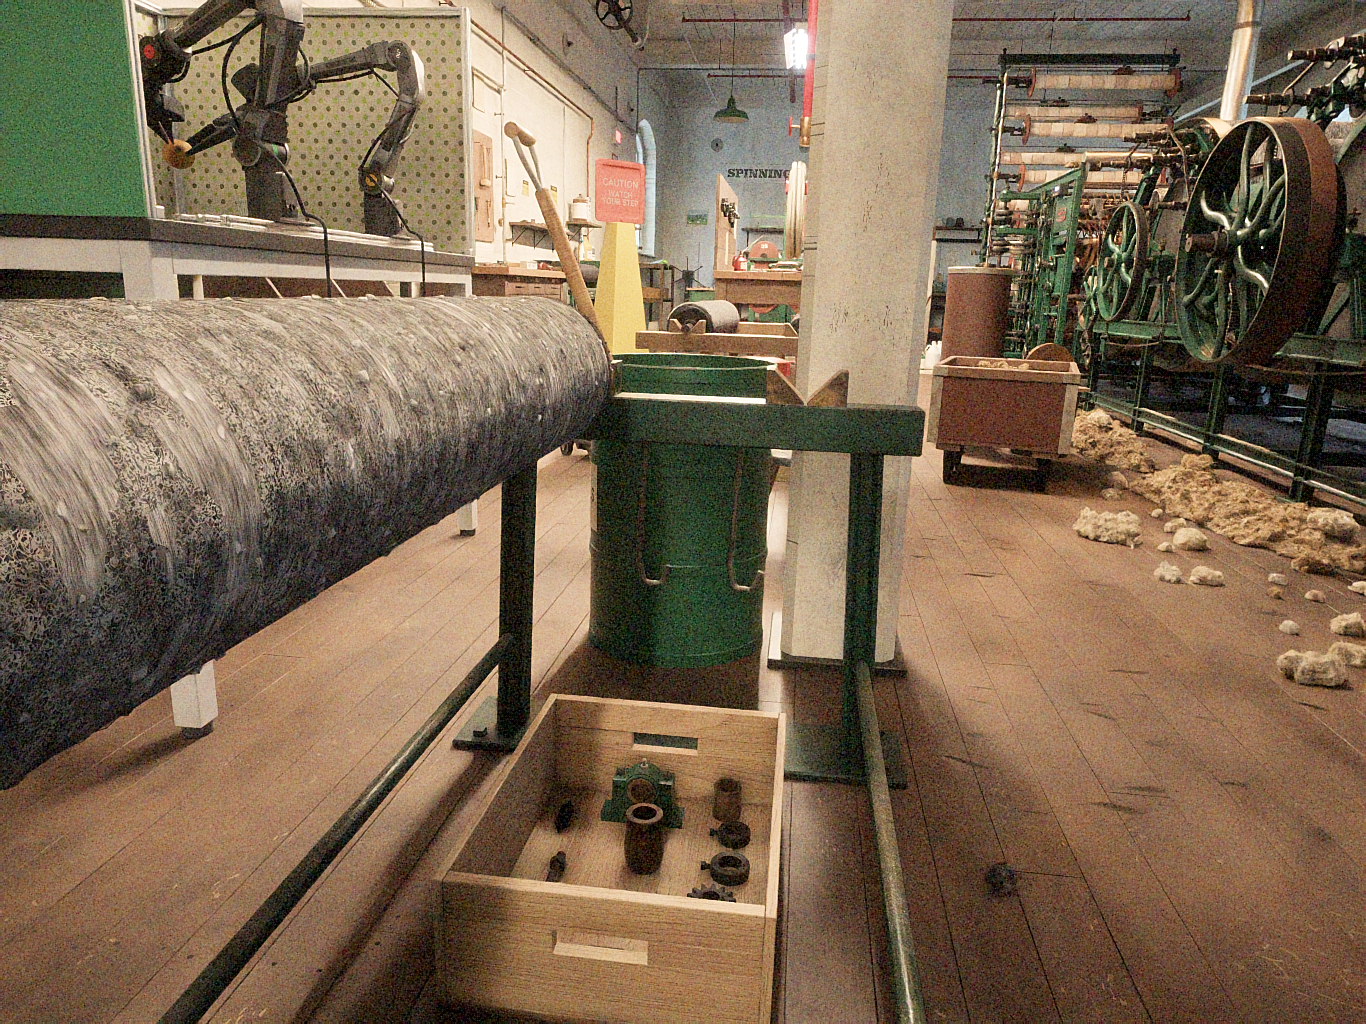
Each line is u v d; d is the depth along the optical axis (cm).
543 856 123.2
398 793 139.5
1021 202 859.3
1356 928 115.9
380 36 256.2
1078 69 1194.4
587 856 123.5
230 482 41.4
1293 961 109.8
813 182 170.7
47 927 108.7
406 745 115.3
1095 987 104.6
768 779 135.7
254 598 44.9
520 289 635.1
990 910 117.2
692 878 119.6
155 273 136.1
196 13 165.2
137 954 104.8
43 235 135.0
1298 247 305.6
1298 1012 101.8
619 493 184.6
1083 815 139.6
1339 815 141.8
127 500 35.2
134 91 128.4
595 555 193.9
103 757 147.1
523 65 795.1
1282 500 369.8
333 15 254.9
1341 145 383.3
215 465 40.6
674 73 1446.6
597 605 196.5
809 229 173.0
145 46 168.5
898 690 181.8
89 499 33.6
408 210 266.8
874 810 104.8
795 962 106.9
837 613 188.5
